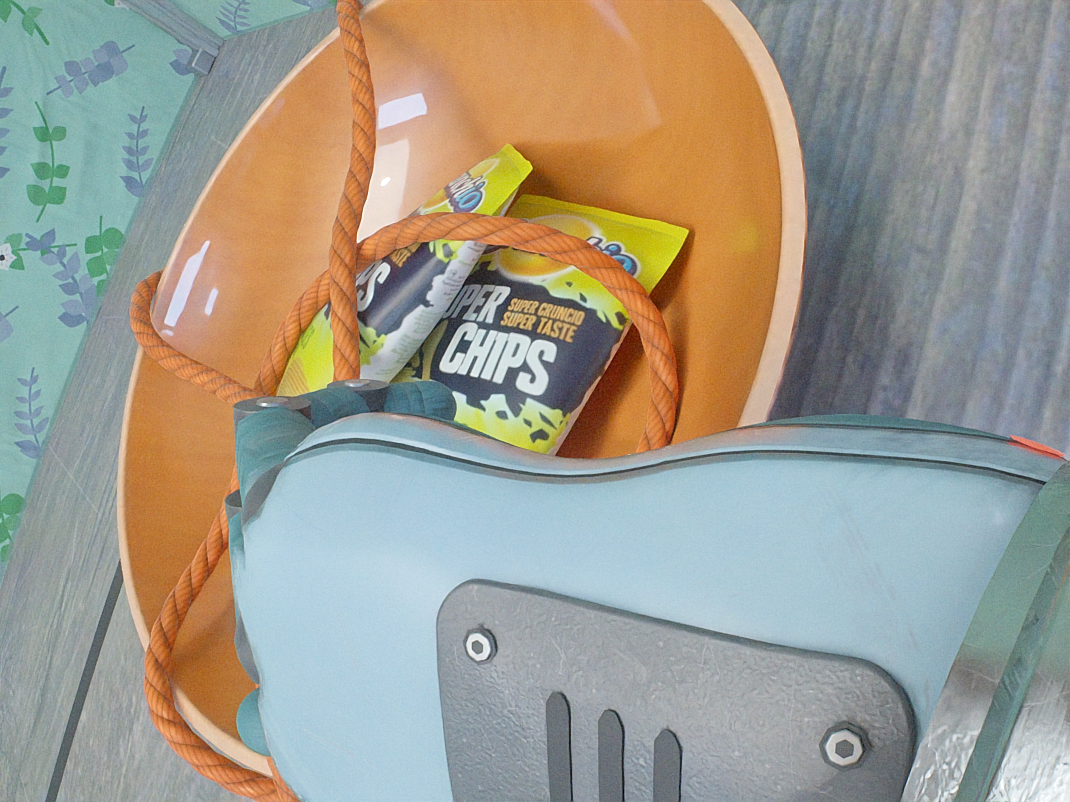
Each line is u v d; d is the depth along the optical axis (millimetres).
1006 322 249
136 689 481
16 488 661
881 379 270
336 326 280
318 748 86
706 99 266
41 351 660
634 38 289
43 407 669
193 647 306
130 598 319
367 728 80
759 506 61
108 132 667
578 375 281
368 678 78
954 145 277
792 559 58
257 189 394
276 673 88
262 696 92
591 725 62
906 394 263
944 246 269
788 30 336
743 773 54
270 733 93
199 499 367
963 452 60
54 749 527
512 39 334
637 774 60
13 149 608
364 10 347
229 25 680
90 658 527
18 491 663
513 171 283
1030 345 243
